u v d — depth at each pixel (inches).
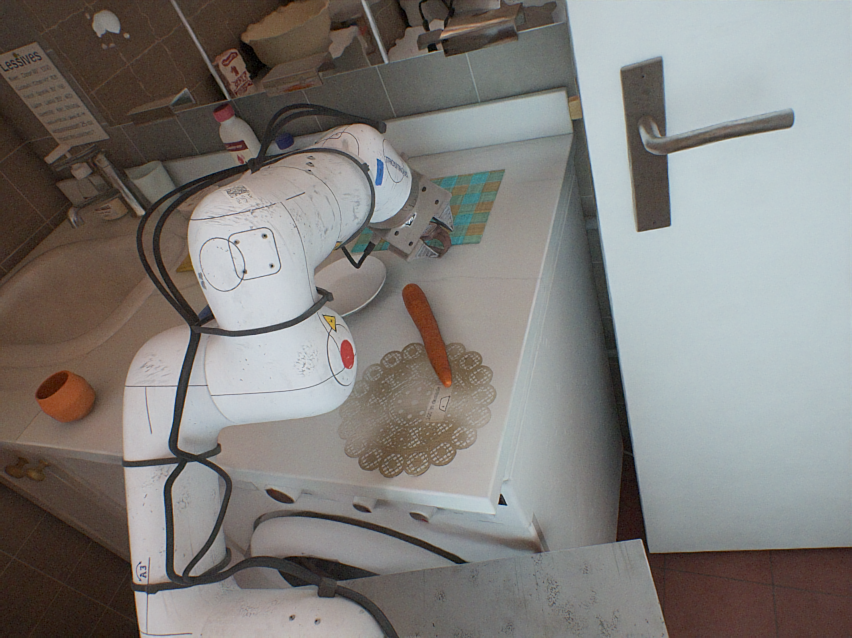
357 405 25.37
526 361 24.90
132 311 37.42
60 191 53.83
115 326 36.59
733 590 46.26
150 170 46.17
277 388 14.69
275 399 14.88
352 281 31.64
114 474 38.46
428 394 24.47
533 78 34.10
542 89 34.43
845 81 20.91
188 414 15.81
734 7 19.59
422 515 25.25
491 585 24.93
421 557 30.16
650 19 20.13
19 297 46.78
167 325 35.11
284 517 33.13
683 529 46.18
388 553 30.05
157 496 15.93
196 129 44.42
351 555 30.34
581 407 36.80
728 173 23.94
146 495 15.82
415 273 30.61
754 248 26.44
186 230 43.60
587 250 39.55
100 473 39.24
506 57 33.64
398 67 36.00
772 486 40.39
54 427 31.62
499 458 21.37
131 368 16.32
